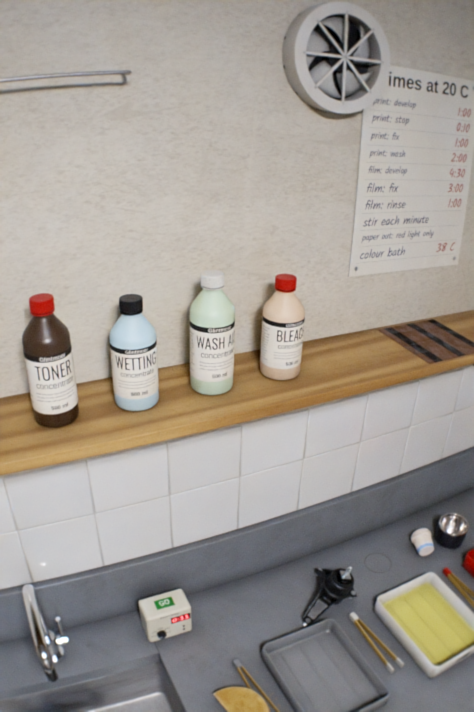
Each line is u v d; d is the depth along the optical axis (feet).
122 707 3.640
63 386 2.497
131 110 2.461
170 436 2.633
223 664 3.472
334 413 3.869
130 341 2.549
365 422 4.055
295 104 2.779
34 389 2.484
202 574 3.973
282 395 2.900
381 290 3.587
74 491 3.241
